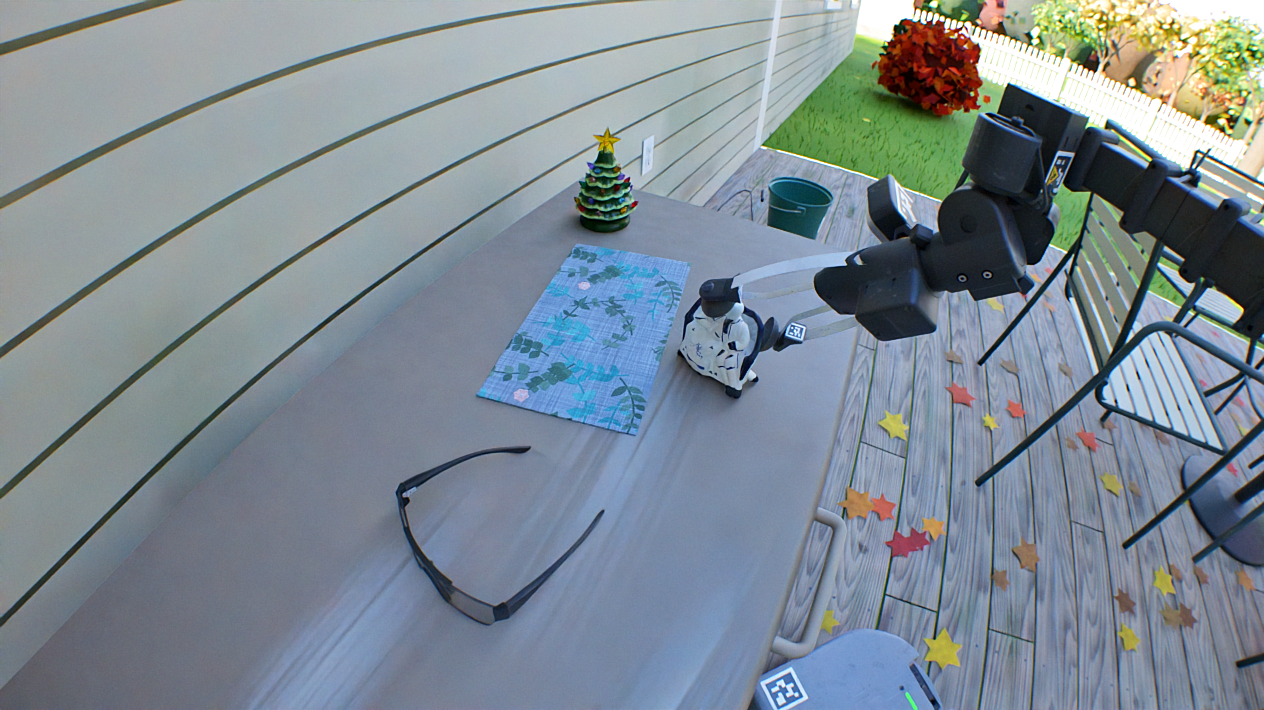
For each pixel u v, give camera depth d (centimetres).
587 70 98.4
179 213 38.0
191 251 40.8
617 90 113.0
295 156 49.1
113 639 26.2
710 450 48.0
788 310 65.2
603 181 73.3
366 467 44.0
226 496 39.3
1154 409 78.3
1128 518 99.9
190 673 26.4
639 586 37.6
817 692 64.4
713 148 200.2
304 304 58.3
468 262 70.6
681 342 59.5
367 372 53.4
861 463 117.8
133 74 28.1
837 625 87.3
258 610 31.9
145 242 35.4
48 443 29.3
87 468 33.6
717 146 204.5
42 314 27.0
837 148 290.5
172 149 34.8
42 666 22.3
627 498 43.7
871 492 111.3
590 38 94.2
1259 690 56.8
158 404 41.2
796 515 42.8
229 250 45.3
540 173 98.5
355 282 65.6
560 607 35.9
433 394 51.6
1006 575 91.8
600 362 56.1
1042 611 84.3
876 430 125.8
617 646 33.8
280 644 30.2
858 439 123.5
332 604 33.7
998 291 27.5
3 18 16.8
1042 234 25.9
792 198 194.8
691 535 41.2
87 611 27.1
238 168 42.8
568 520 41.8
